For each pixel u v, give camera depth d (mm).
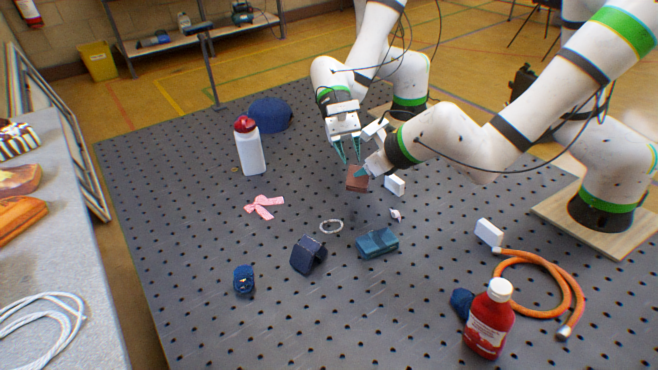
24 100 2484
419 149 877
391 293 982
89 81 4496
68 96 4207
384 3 1217
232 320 952
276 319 946
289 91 1929
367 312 944
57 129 1688
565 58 791
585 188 1073
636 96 3424
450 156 862
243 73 4406
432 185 1299
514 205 1200
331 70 1165
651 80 3631
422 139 858
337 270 1049
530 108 824
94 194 2577
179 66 4693
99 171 3063
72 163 1483
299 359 865
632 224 1094
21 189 1321
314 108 1774
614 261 1016
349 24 5528
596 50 755
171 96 4052
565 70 787
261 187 1350
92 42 4423
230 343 905
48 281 1035
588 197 1068
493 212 1182
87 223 1204
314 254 1026
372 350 870
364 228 1164
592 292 949
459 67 4150
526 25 5005
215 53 4964
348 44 4912
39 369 842
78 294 995
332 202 1265
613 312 906
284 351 881
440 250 1080
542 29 4853
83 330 914
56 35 4367
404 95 1549
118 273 2245
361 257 1082
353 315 941
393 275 1024
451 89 3767
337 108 1084
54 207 1275
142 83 4361
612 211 1042
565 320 898
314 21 5747
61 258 1097
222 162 1484
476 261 1043
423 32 5070
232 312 969
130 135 1688
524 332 881
